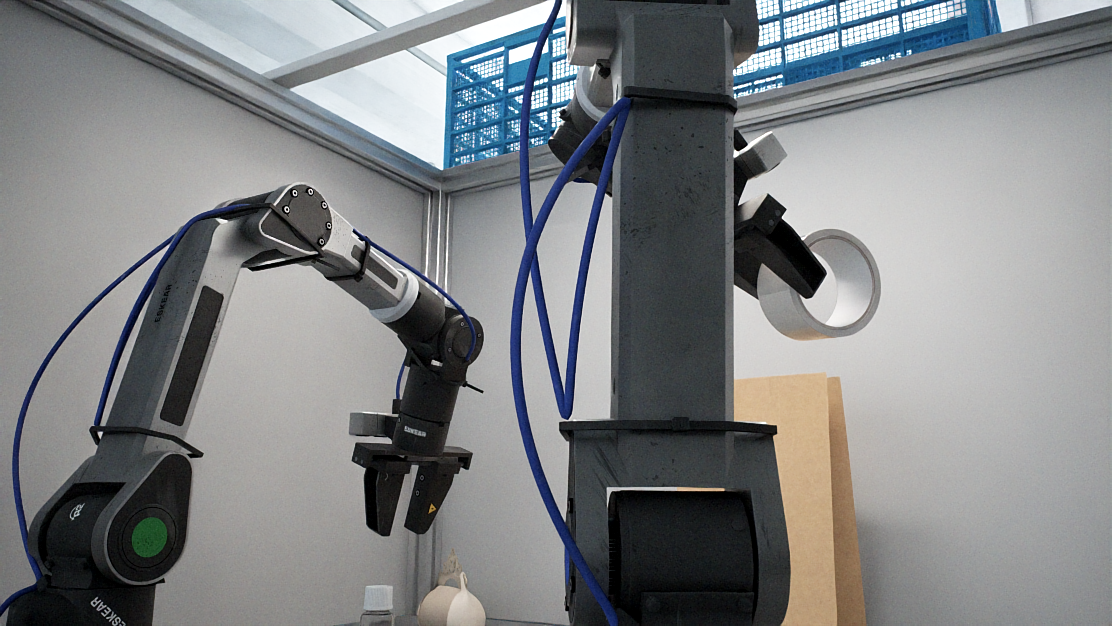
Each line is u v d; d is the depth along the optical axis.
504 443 1.436
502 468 1.429
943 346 1.113
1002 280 1.093
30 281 0.971
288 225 0.722
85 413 1.008
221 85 1.185
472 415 1.481
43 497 0.958
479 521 1.433
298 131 1.327
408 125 4.251
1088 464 1.009
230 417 1.177
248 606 1.170
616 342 0.396
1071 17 1.073
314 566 1.274
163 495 0.601
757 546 0.368
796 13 1.560
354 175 1.435
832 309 1.196
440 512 1.469
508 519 1.404
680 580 0.365
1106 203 1.050
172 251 0.682
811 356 1.199
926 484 1.093
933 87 1.173
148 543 0.586
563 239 1.453
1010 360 1.071
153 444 0.619
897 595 1.086
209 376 1.155
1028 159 1.104
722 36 0.400
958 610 1.049
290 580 1.234
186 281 0.665
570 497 0.399
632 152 0.391
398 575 1.423
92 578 0.570
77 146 1.034
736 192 0.738
